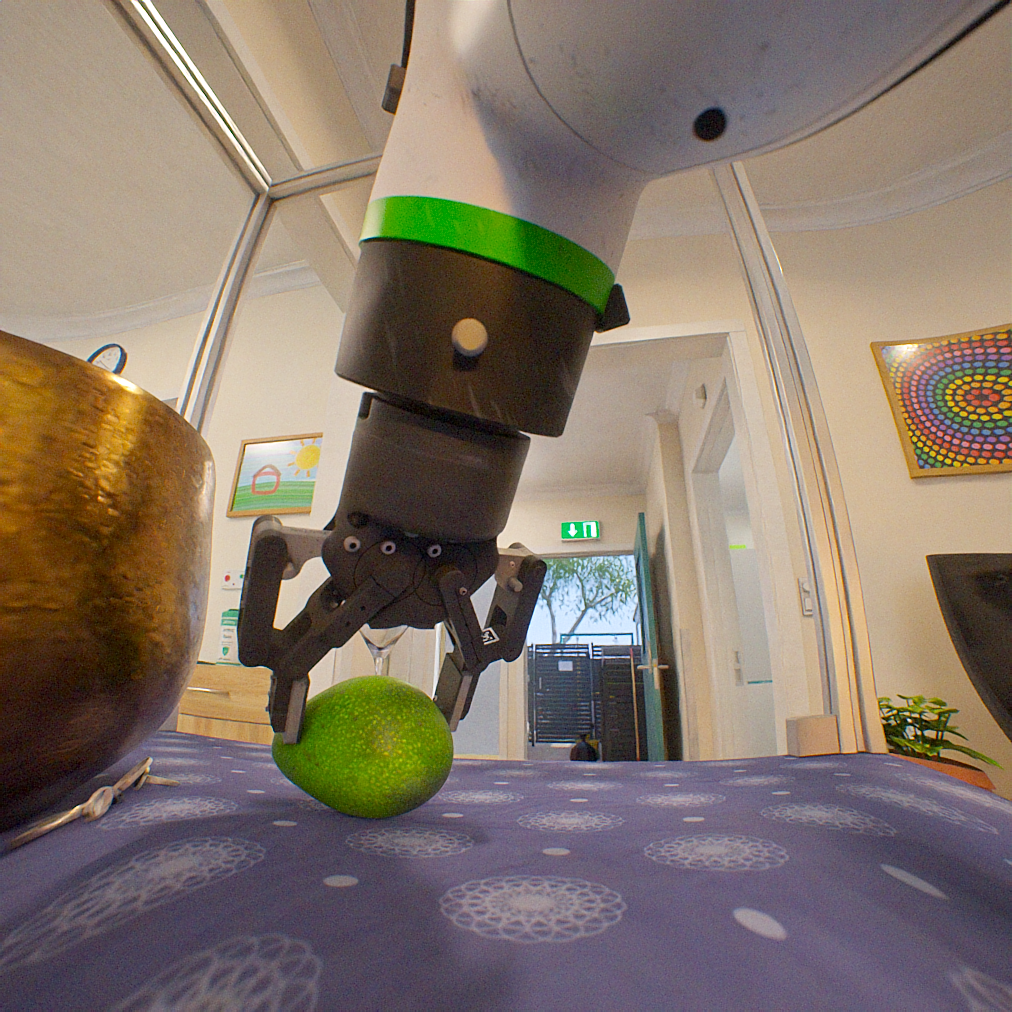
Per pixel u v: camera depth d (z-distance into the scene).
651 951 0.108
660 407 3.533
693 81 0.102
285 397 2.179
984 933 0.153
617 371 3.164
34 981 0.127
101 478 0.218
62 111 1.788
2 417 0.198
